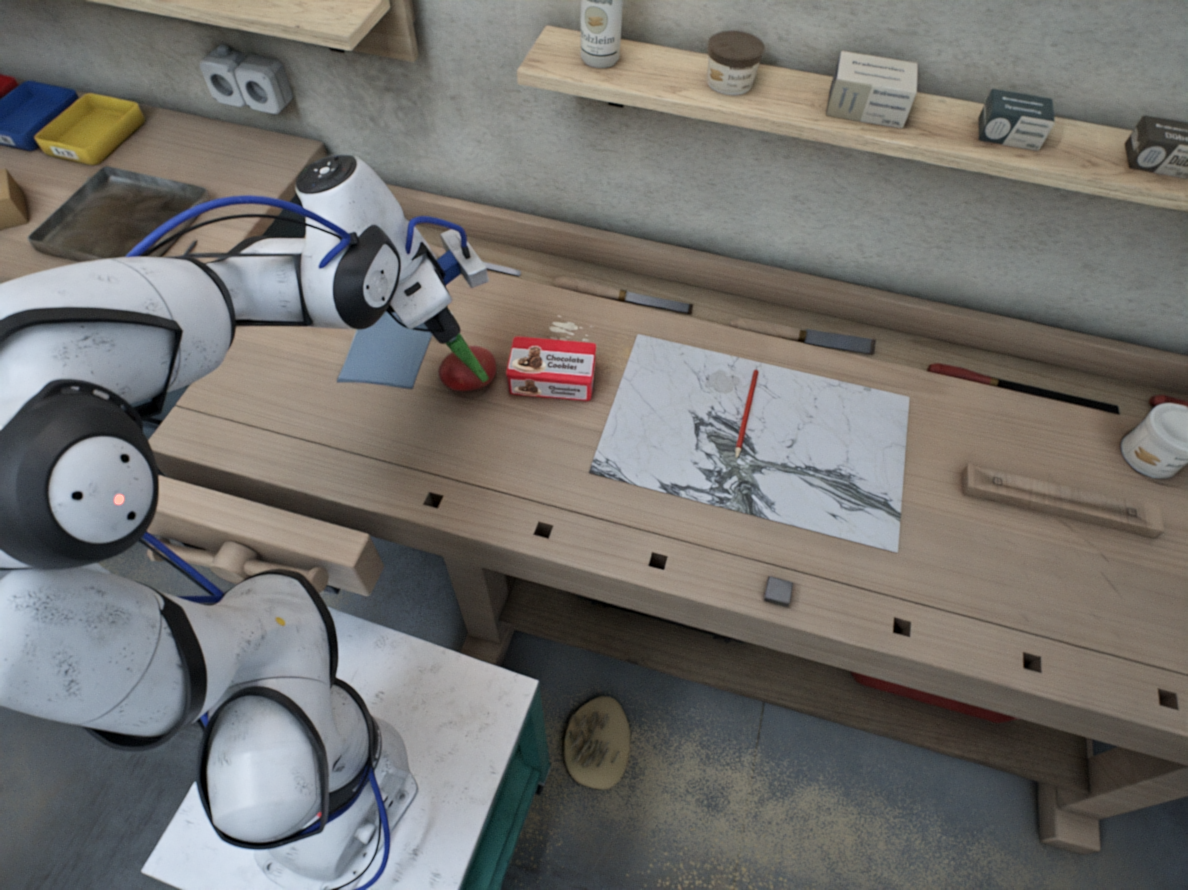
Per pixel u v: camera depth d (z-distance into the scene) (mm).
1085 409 1161
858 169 1150
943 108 1002
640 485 1059
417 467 1067
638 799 1630
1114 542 1033
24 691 503
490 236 1416
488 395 1142
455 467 1069
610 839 1586
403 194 1398
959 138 965
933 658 934
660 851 1575
